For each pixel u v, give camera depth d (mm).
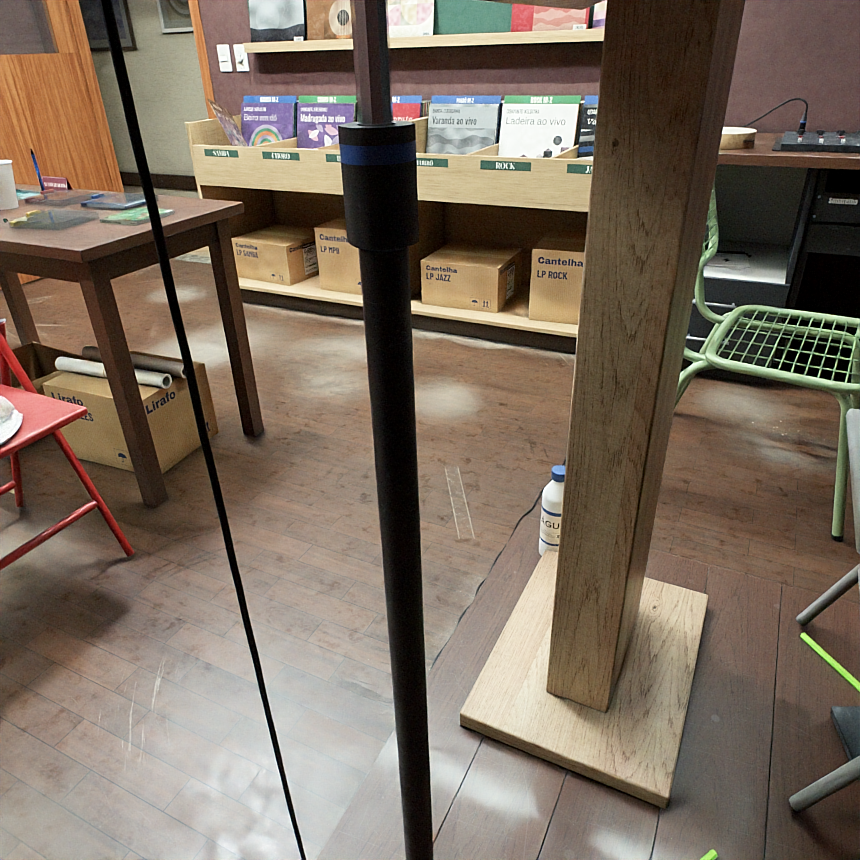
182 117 5224
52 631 1522
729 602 1292
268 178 3015
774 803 952
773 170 2590
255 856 1084
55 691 1378
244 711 1322
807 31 2363
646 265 714
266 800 1164
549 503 1343
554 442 2175
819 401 2363
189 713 1322
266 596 1600
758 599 1297
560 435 2212
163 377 1990
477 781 994
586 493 880
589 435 839
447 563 1682
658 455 947
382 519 407
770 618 1254
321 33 3106
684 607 1243
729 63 751
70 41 3804
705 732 1052
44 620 1553
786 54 2418
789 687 1120
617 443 826
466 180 2607
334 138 3158
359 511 1882
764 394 2421
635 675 1114
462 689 1136
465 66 2934
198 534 1814
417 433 2251
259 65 3377
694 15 597
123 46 5155
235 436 2270
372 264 326
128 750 1256
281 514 1881
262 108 3284
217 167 3114
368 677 1385
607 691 1027
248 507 1914
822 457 2051
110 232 1653
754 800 957
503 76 2882
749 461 2044
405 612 438
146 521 1871
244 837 1110
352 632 1493
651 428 798
